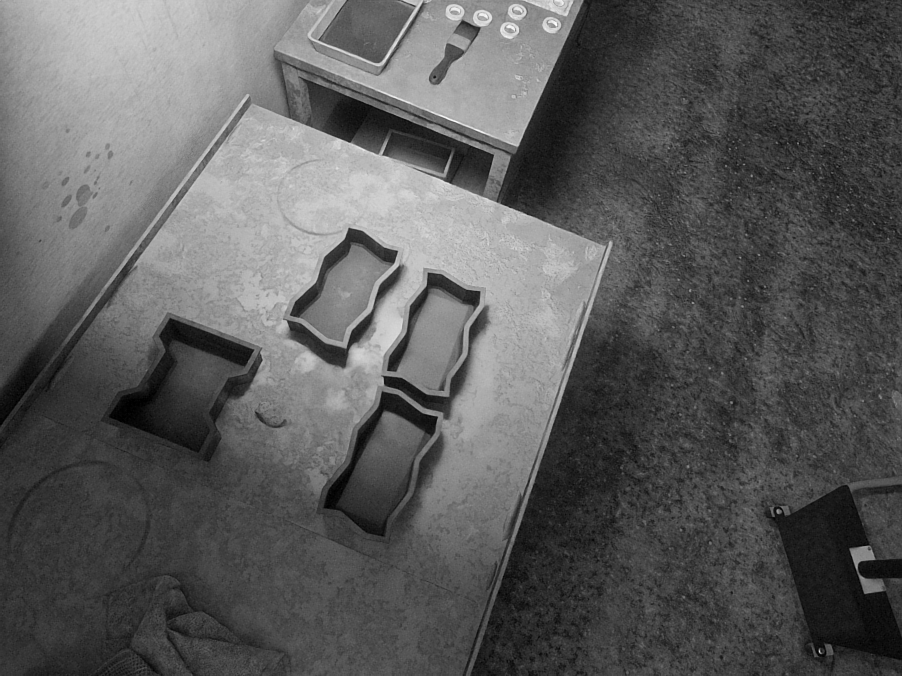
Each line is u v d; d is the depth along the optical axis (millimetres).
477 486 1123
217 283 1215
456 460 1137
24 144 916
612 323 2208
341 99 2088
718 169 2563
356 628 1006
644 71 2736
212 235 1255
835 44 2977
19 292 1025
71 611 965
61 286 1117
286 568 1028
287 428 1120
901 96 2889
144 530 1024
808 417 2159
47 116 936
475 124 1396
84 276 1168
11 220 949
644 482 1990
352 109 2233
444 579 1053
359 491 1087
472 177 2138
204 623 954
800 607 1896
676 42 2838
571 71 2678
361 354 1195
